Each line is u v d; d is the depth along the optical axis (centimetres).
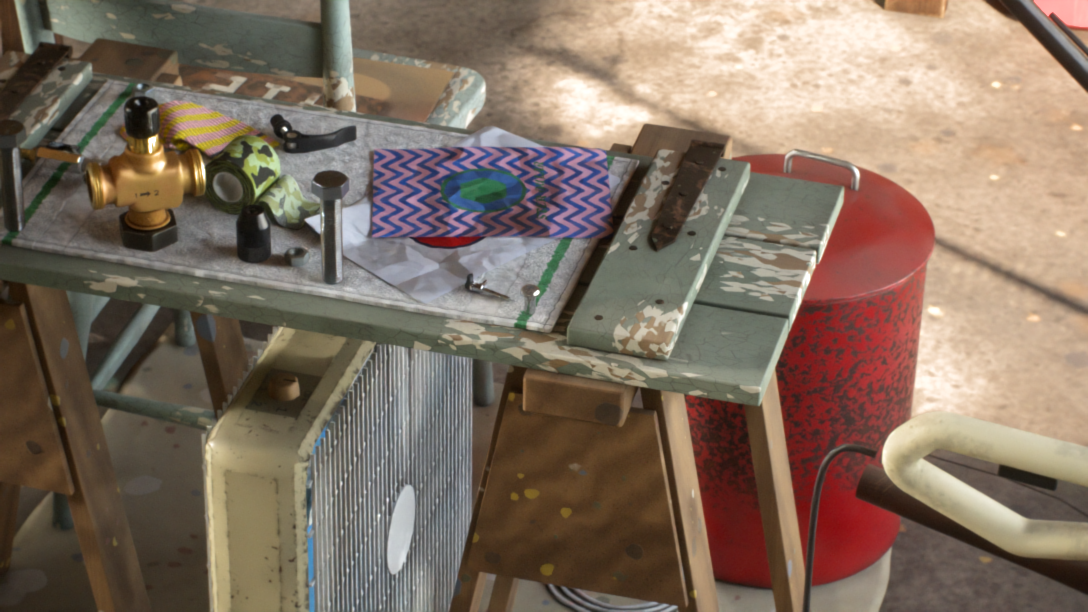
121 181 286.0
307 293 285.0
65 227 293.1
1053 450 265.2
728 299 285.6
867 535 363.7
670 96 458.2
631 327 277.9
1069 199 436.3
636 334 277.0
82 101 313.6
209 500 297.1
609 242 293.3
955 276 419.4
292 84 364.6
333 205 281.3
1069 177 441.3
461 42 470.6
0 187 299.0
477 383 390.1
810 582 279.9
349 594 312.0
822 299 342.6
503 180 300.7
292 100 361.5
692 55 468.6
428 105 361.7
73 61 316.3
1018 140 449.5
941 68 466.7
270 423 294.6
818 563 361.8
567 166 303.2
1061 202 435.6
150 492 376.4
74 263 288.7
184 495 376.1
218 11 325.5
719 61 467.2
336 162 303.7
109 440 384.9
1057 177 441.2
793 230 295.6
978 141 449.1
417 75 367.5
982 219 431.6
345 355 304.5
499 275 287.5
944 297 415.2
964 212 433.0
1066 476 265.4
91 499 306.1
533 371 278.9
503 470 288.2
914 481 270.4
